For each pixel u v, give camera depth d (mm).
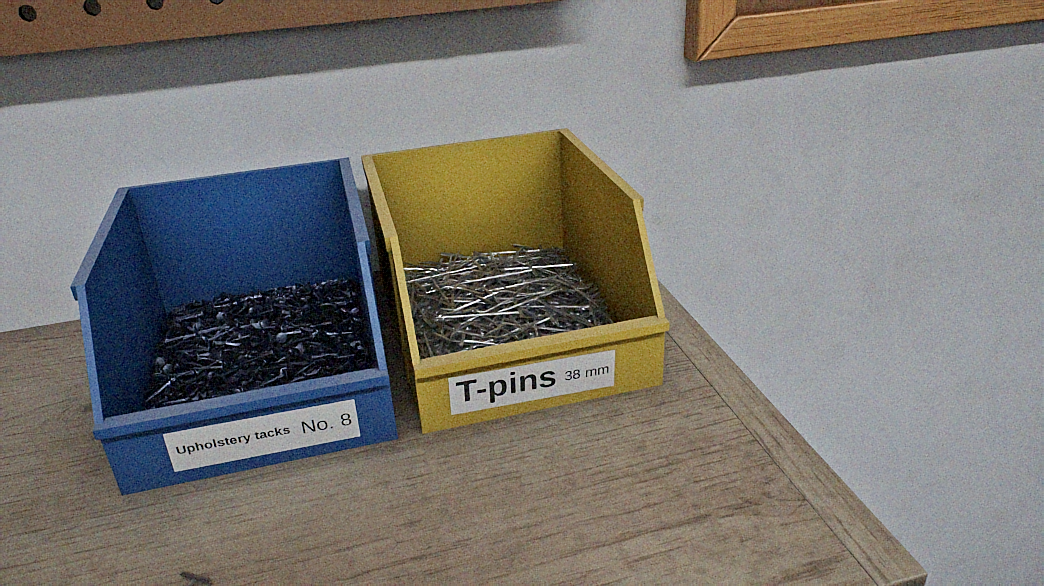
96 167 398
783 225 522
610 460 308
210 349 364
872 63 484
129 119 392
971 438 671
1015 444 690
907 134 514
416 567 267
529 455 313
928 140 520
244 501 299
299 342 369
